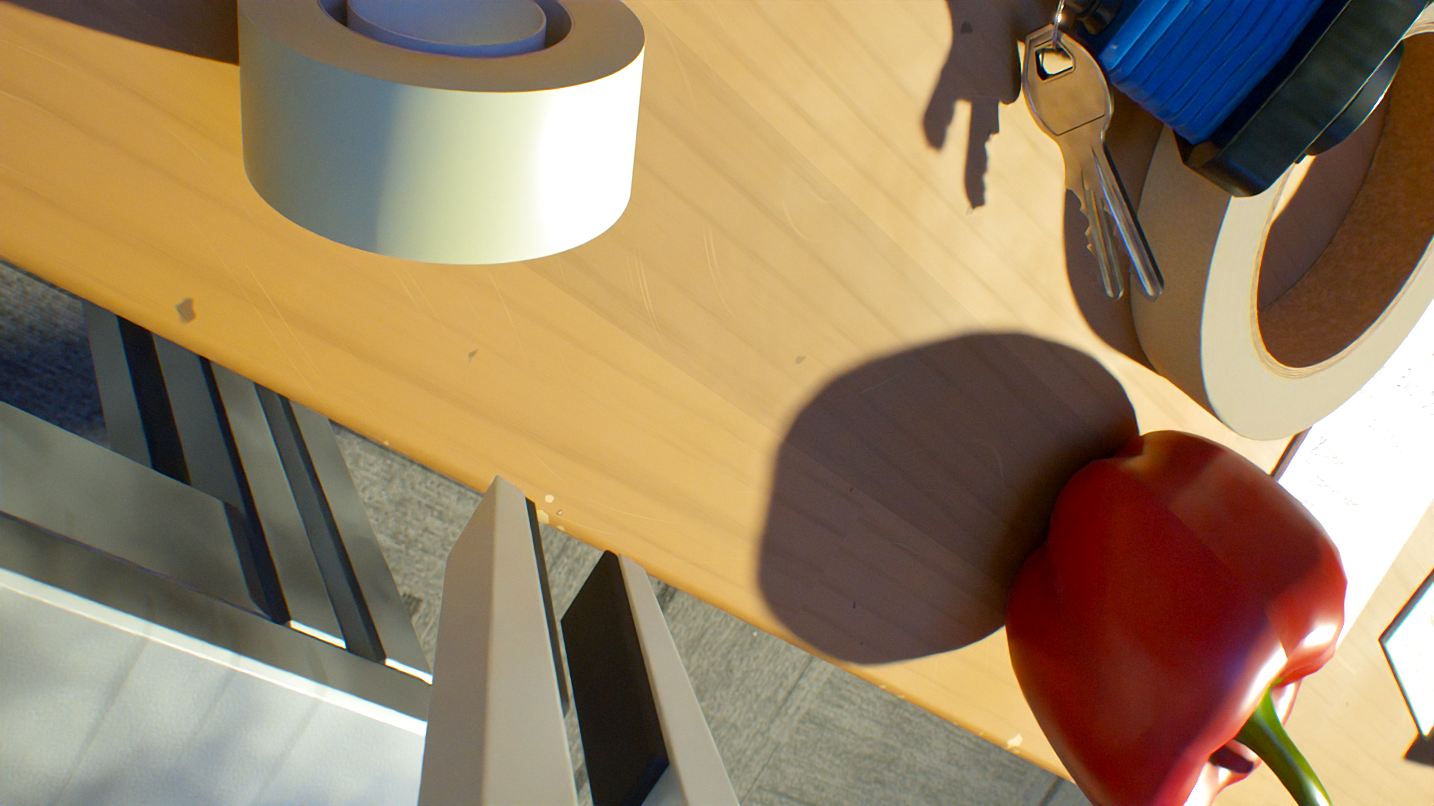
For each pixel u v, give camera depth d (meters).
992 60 0.265
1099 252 0.278
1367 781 0.566
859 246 0.268
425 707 0.264
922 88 0.258
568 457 0.252
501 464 0.244
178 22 0.181
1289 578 0.299
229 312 0.203
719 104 0.234
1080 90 0.257
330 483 0.314
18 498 0.221
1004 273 0.295
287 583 0.262
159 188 0.190
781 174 0.249
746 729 1.747
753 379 0.269
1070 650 0.314
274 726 0.239
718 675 1.667
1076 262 0.307
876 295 0.277
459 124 0.151
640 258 0.240
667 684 0.135
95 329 0.372
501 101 0.151
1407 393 0.420
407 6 0.182
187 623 0.225
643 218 0.237
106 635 0.213
